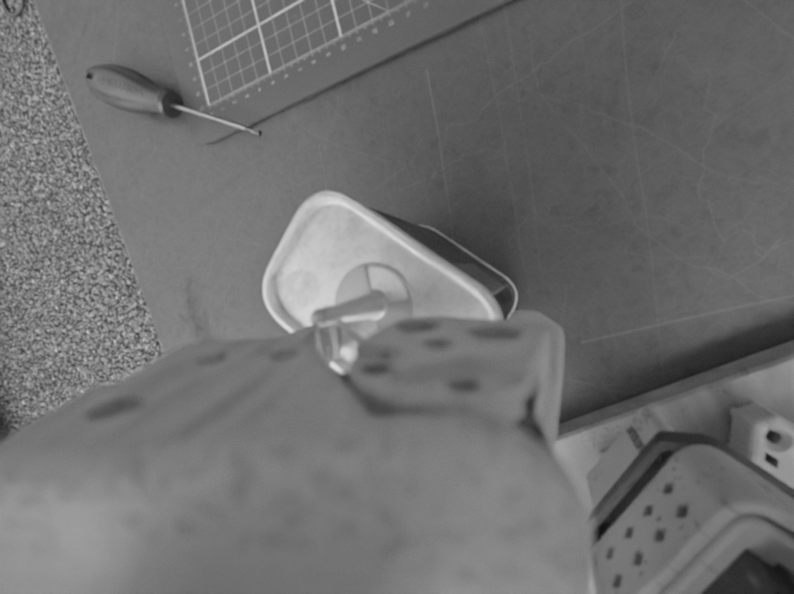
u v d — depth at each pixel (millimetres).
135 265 295
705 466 96
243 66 246
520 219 203
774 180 168
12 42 1361
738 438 158
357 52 221
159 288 289
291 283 130
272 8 236
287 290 131
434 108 213
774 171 168
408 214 223
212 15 251
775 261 171
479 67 203
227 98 252
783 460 147
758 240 172
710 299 179
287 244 126
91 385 1382
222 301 271
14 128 1394
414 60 214
